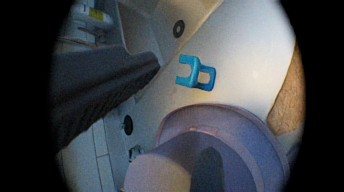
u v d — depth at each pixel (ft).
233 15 0.602
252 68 0.548
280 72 0.469
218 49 0.661
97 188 1.002
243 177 0.415
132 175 0.526
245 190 0.381
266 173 0.483
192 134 0.607
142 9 2.017
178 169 0.351
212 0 1.384
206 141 0.524
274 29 0.478
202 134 0.594
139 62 0.174
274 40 0.481
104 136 1.257
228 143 0.540
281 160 0.446
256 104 0.536
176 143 0.511
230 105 0.545
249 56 0.556
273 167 0.470
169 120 0.846
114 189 1.107
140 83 0.199
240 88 0.585
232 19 0.607
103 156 1.166
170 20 1.844
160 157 0.405
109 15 1.696
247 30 0.559
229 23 0.618
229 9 0.616
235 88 0.601
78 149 1.018
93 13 1.444
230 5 0.611
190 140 0.532
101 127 1.272
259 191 0.455
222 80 0.646
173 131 0.849
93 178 1.014
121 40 1.465
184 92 0.812
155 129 1.005
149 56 0.208
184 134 0.641
